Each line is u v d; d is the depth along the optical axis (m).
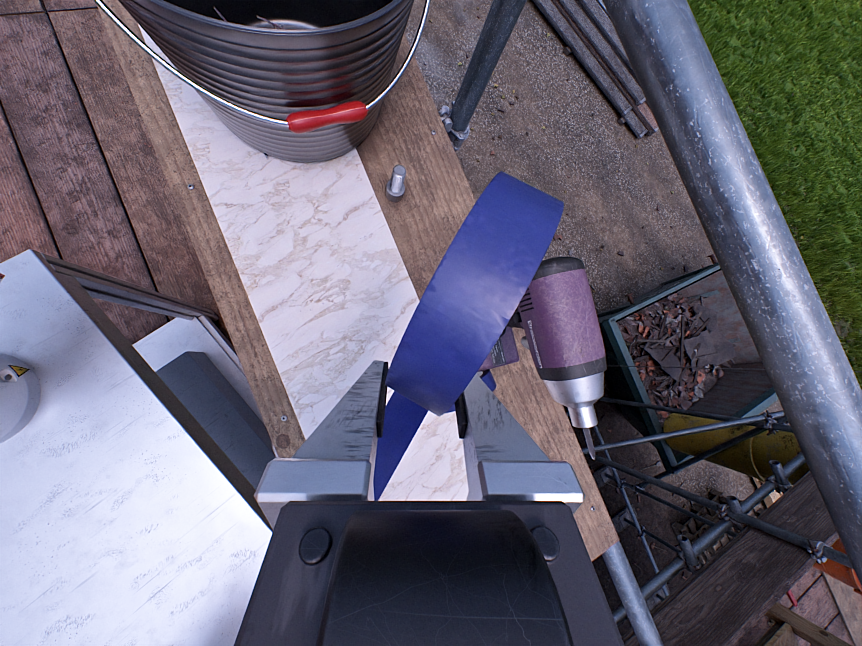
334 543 0.059
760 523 1.555
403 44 0.537
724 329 4.600
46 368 0.476
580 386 0.253
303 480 0.080
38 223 1.032
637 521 3.891
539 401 0.515
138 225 1.101
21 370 0.457
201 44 0.261
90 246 1.059
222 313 0.418
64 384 0.479
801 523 1.521
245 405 0.962
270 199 0.450
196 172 0.432
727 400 3.909
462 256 0.080
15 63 1.072
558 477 0.086
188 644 0.476
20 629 0.434
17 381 0.446
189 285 1.117
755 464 2.471
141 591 0.470
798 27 6.737
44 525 0.453
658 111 0.277
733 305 4.460
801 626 1.289
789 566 1.372
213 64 0.283
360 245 0.474
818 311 0.244
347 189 0.480
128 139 1.128
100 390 0.489
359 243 0.474
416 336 0.086
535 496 0.081
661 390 3.867
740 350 4.540
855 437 0.244
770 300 0.254
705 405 3.976
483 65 0.535
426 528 0.051
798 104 6.380
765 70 6.230
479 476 0.086
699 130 0.256
